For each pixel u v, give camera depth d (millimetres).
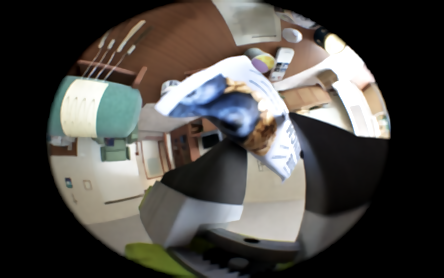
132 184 1600
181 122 2428
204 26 63
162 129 2689
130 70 130
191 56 156
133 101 141
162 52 117
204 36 95
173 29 55
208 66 207
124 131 152
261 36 88
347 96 532
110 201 876
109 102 96
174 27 50
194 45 120
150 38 60
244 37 100
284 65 177
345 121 875
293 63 170
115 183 1232
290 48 105
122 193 1260
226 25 63
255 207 1644
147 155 3650
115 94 102
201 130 2311
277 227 781
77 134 56
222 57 175
